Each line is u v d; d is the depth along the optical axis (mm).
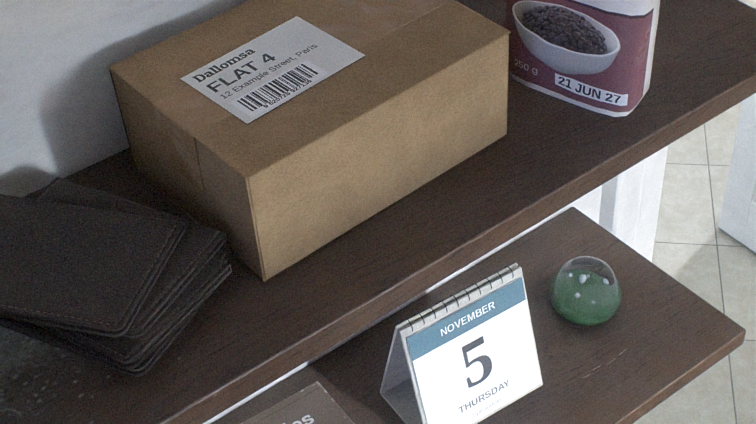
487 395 1074
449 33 795
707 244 3159
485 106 817
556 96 882
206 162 732
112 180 839
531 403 1097
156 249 728
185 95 757
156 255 724
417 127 777
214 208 759
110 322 685
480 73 794
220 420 1102
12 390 700
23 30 764
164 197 822
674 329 1155
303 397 1027
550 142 845
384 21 809
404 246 773
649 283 1202
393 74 763
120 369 704
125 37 815
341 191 758
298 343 717
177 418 683
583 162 827
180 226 743
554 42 850
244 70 774
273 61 780
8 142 802
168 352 716
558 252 1242
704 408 2759
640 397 1096
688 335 1149
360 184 768
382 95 747
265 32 807
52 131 819
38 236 743
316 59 779
